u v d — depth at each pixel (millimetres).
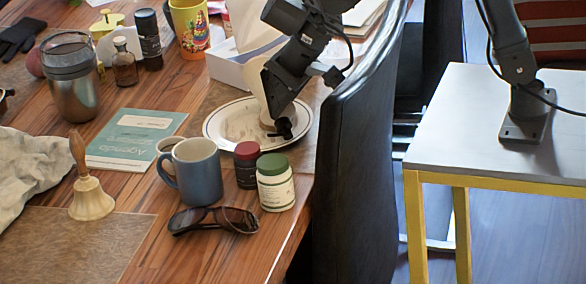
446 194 3375
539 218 3232
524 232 3187
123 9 2835
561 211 3248
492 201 3322
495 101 2268
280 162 2029
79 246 2030
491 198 3335
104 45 2580
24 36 2718
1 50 2675
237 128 2293
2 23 2842
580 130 2150
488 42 2158
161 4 2835
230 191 2126
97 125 2378
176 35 2569
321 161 2014
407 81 2981
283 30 2102
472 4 4382
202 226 2031
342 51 2533
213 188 2080
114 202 2129
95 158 2260
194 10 2508
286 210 2057
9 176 2183
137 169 2213
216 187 2085
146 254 1992
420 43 3145
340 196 2085
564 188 2044
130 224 2069
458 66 2399
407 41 3166
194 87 2469
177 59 2584
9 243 2060
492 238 3180
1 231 2066
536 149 2113
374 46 2095
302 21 2088
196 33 2537
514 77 2136
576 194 2042
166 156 2088
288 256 2000
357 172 2124
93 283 1938
